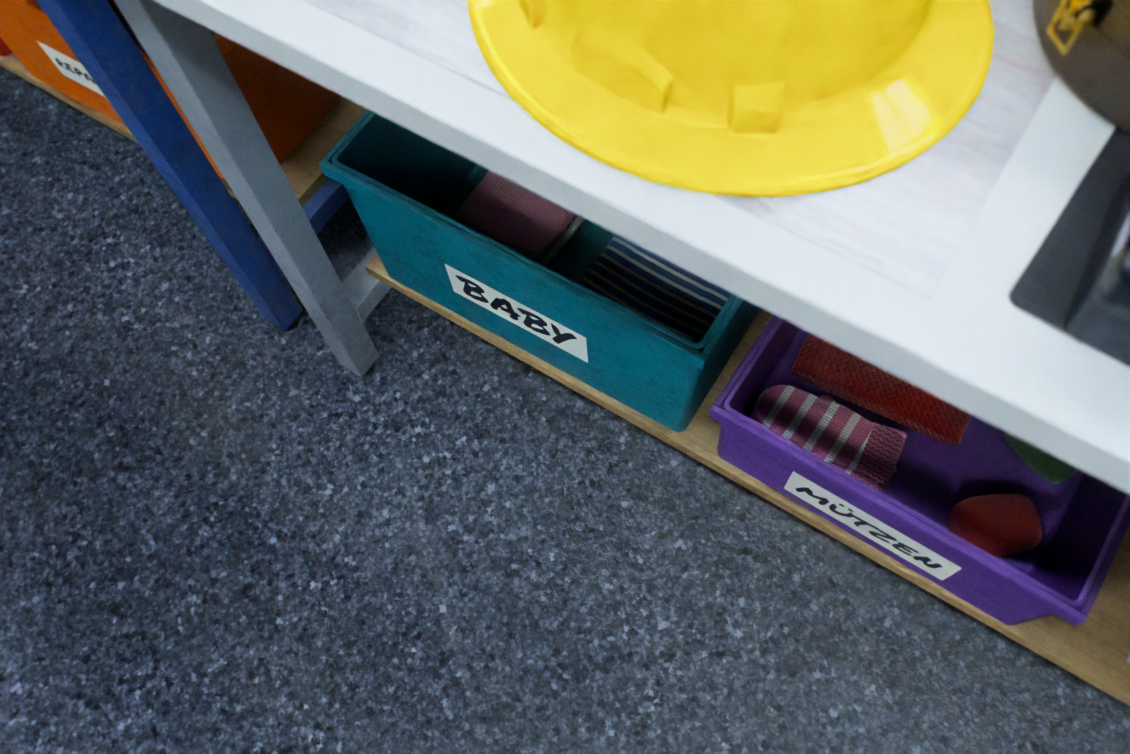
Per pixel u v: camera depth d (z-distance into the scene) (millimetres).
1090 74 481
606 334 1027
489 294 1122
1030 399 432
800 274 467
